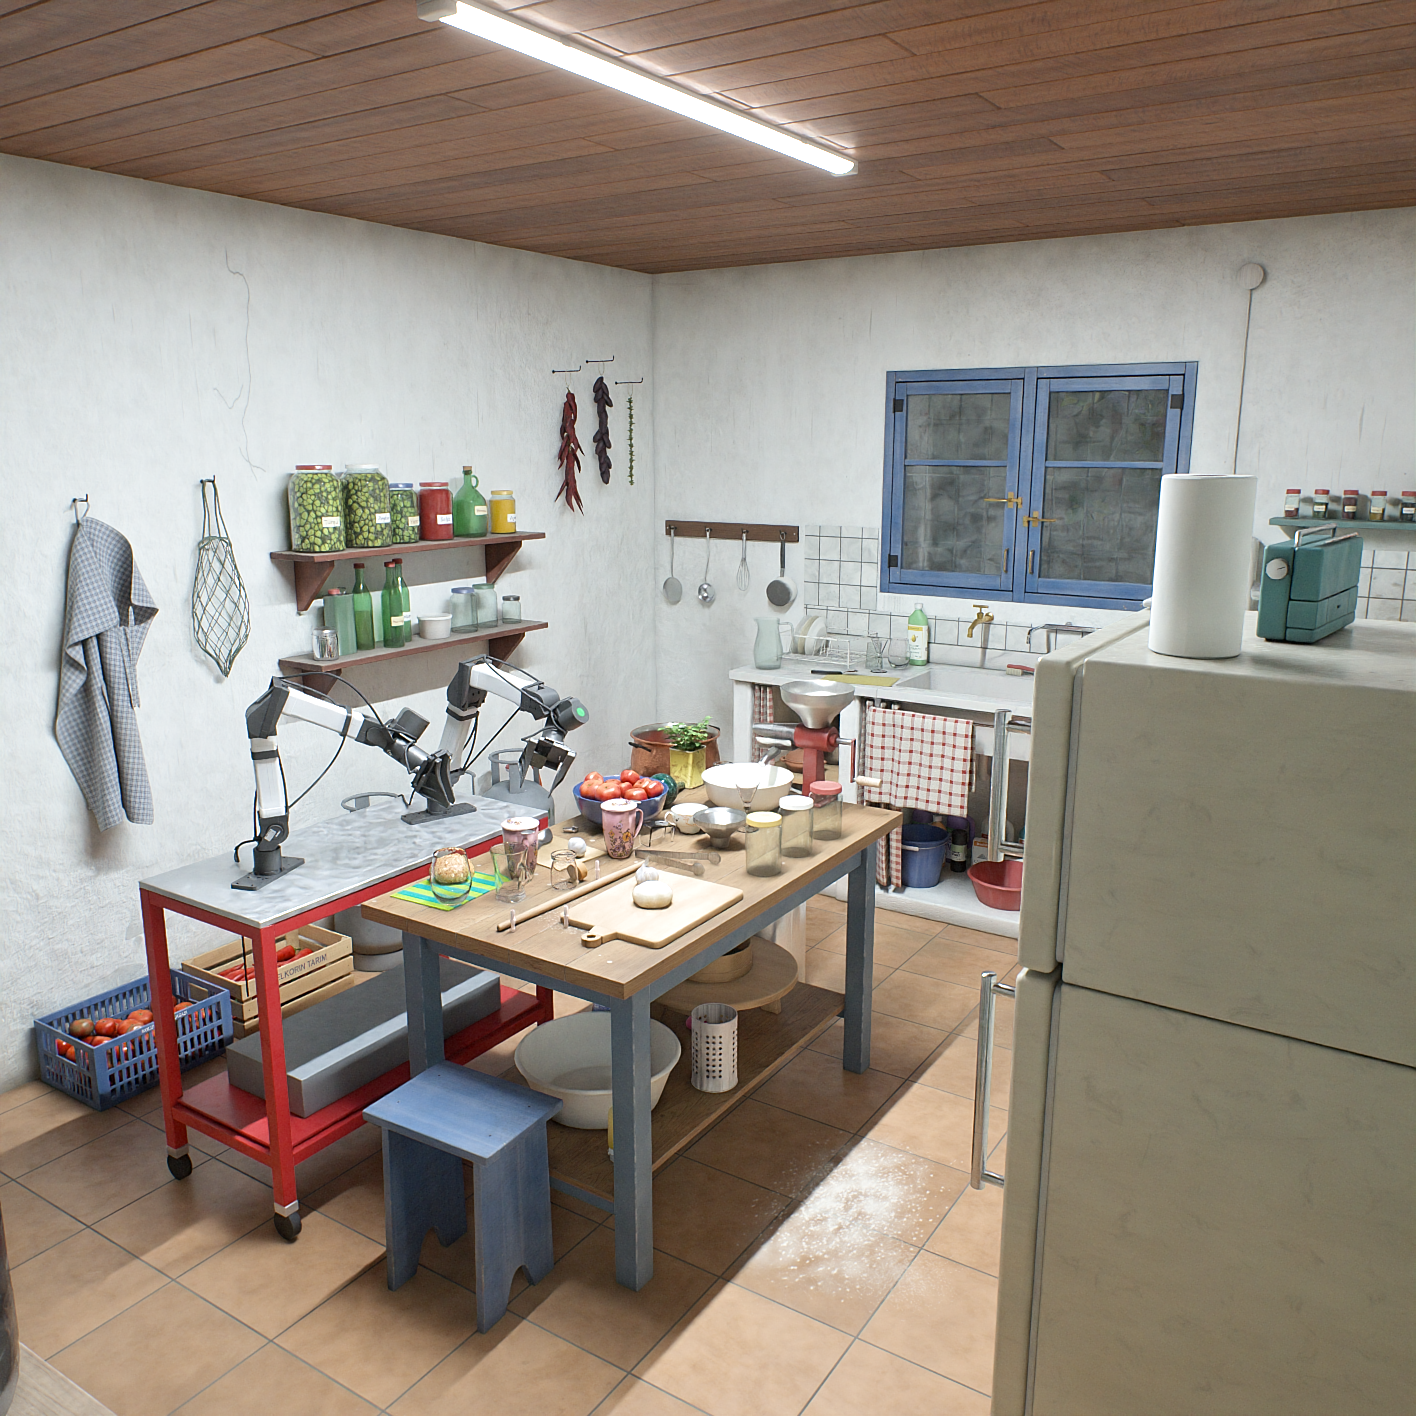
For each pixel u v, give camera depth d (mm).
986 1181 1773
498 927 2572
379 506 3999
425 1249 2724
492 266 4566
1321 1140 1464
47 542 3293
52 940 3437
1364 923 1393
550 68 2376
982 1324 2493
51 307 3227
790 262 5016
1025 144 2993
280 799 2801
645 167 3252
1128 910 1543
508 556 4646
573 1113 2795
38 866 3378
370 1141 3141
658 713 5827
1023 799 4883
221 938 3911
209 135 2904
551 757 2954
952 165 3230
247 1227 2800
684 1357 2404
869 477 4996
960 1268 2661
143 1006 3672
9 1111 3282
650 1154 2562
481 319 4550
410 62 2334
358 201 3715
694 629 5621
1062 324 4462
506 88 2511
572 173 3331
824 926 4517
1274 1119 1490
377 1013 3149
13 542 3217
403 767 4491
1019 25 2125
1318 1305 1502
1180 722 1465
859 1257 2697
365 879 2821
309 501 3802
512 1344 2439
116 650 3390
